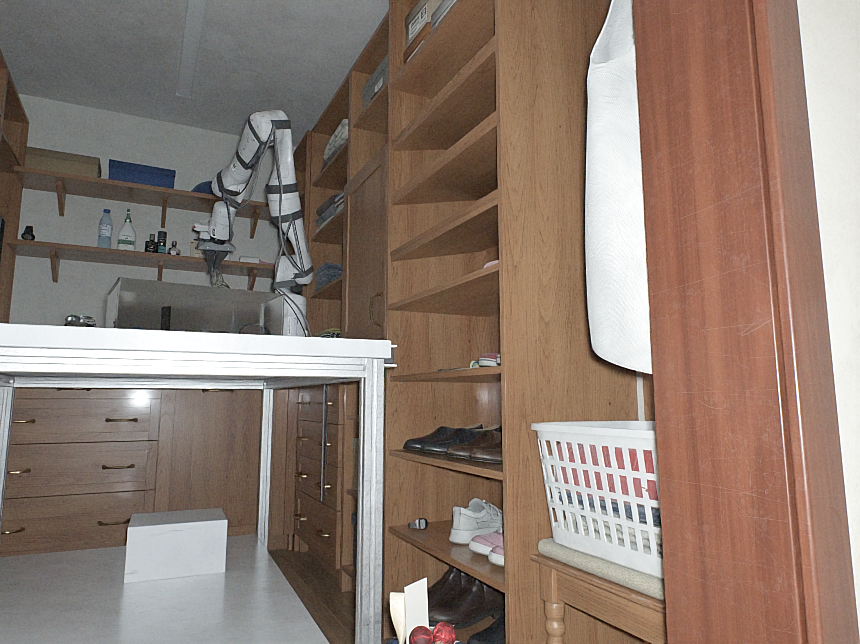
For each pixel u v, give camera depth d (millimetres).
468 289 1593
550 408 1345
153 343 954
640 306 757
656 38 703
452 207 2124
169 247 3311
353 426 2359
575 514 1115
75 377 2010
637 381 1476
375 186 2162
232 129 3483
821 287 567
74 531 2490
